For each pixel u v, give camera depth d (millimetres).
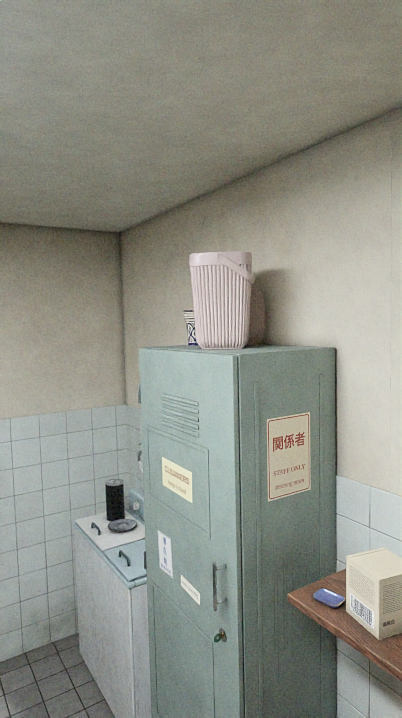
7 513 2588
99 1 807
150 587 1805
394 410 1315
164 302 2423
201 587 1476
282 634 1411
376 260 1334
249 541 1324
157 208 2272
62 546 2761
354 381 1426
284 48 960
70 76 1047
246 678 1345
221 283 1478
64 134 1365
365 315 1377
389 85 1124
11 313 2549
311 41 938
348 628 1173
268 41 934
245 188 1810
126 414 2927
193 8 831
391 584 1131
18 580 2638
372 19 874
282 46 953
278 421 1358
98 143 1439
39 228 2604
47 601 2731
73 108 1202
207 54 975
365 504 1415
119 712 2127
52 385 2686
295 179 1582
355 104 1219
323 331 1519
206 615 1461
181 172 1736
